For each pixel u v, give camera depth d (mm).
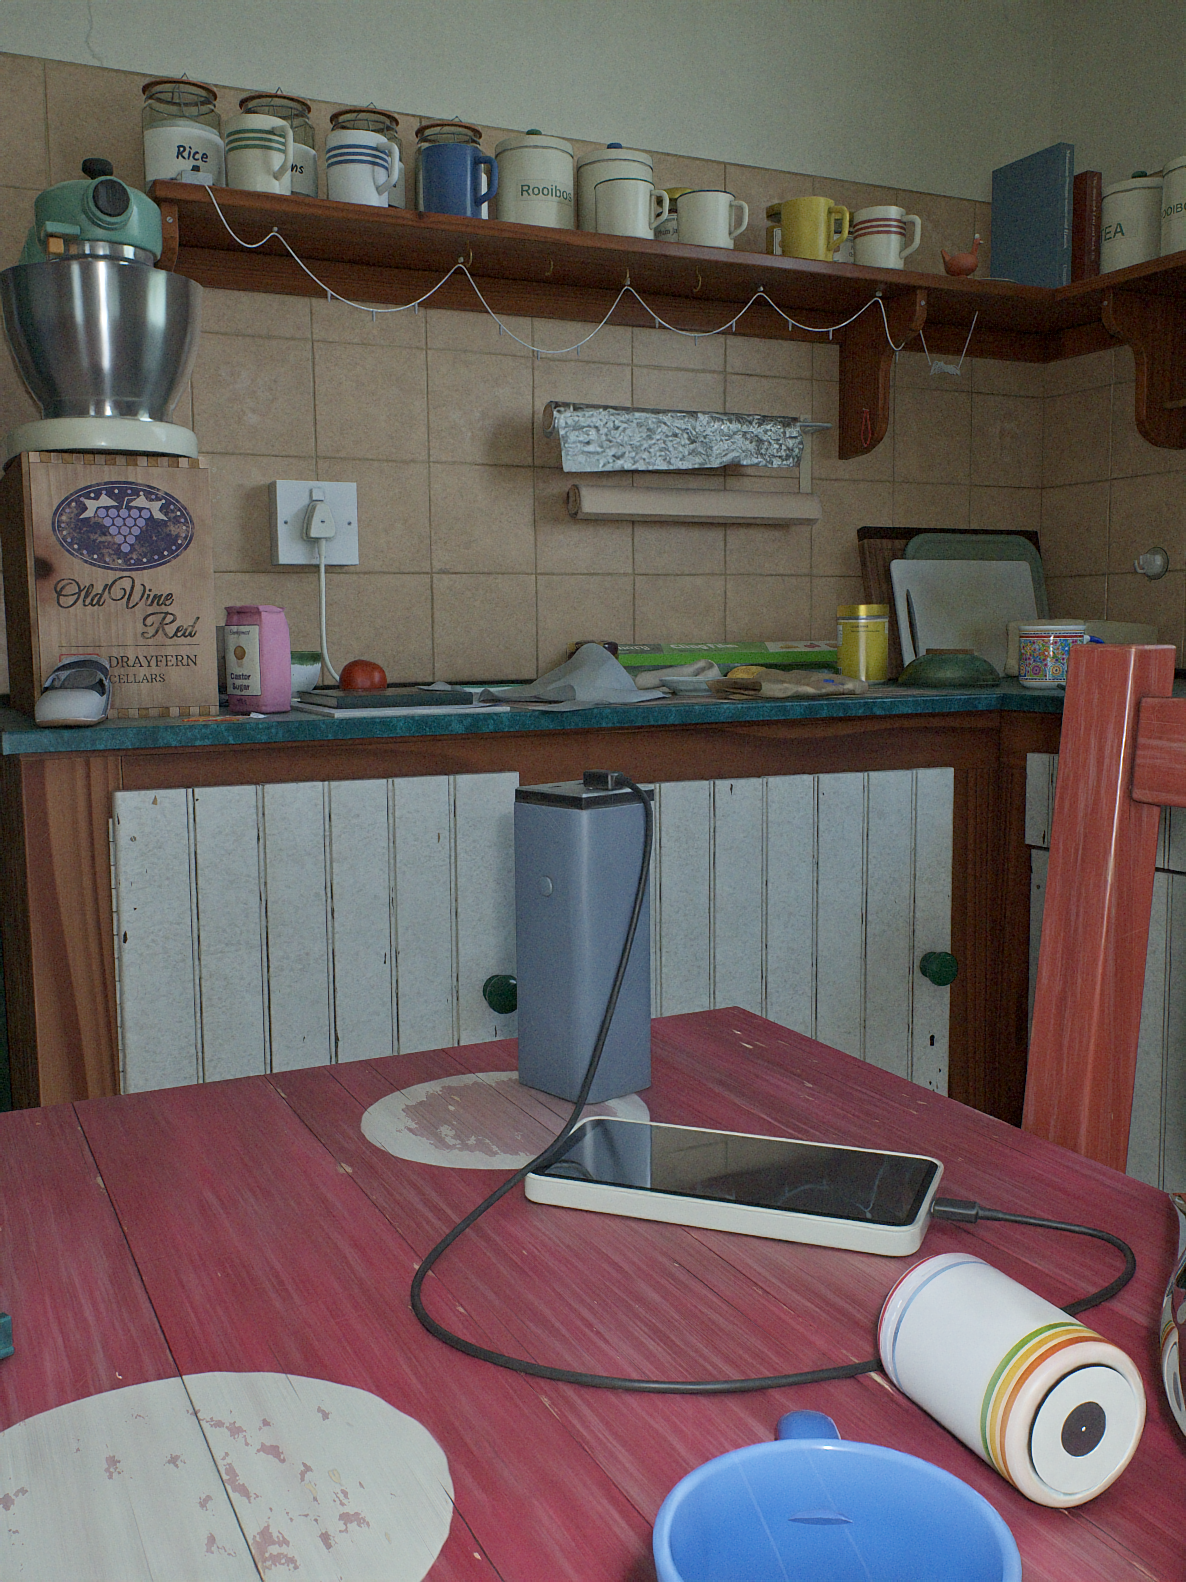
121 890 1508
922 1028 1943
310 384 2079
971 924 2050
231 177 1820
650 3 2256
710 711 1781
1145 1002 1799
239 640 1686
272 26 2009
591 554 2302
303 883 1593
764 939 1841
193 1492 431
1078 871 719
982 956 2065
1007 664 2329
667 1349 512
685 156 2307
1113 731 702
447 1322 534
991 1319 432
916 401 2551
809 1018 1877
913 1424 463
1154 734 686
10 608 1811
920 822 1907
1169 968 1764
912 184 2506
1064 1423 410
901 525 2564
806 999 1873
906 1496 268
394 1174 680
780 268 2139
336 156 1867
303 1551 402
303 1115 765
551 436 2160
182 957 1542
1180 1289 402
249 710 1691
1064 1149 703
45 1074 1513
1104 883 704
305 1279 571
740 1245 598
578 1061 774
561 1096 786
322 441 2095
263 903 1576
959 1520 259
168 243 1781
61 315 1528
